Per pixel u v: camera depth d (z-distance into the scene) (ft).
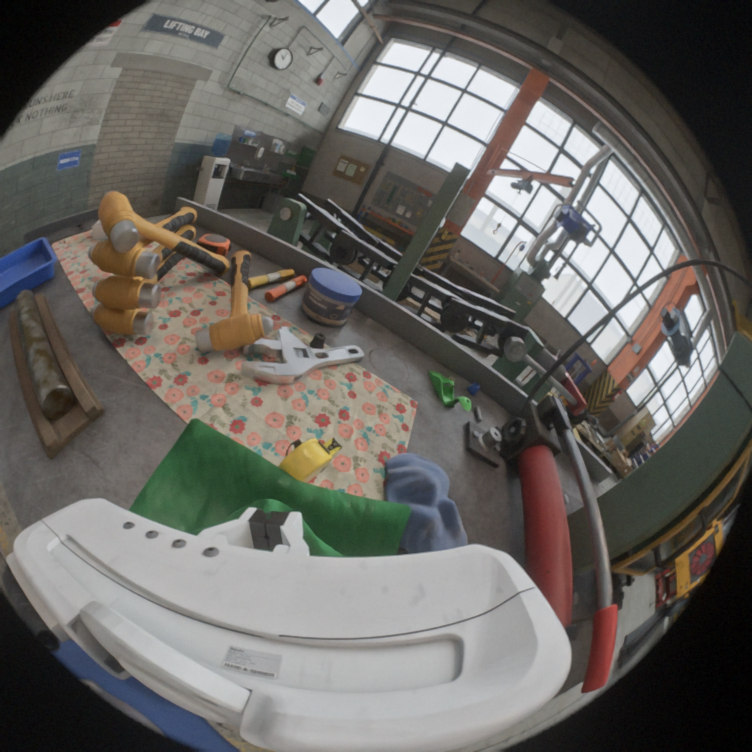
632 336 12.210
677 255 6.359
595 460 1.655
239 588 0.165
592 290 12.798
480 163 10.608
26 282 0.522
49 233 1.515
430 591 0.164
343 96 12.010
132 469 0.536
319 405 1.068
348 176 15.885
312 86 9.322
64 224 1.732
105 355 0.720
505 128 8.586
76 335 0.678
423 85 9.724
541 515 0.805
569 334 15.263
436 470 0.931
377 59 9.325
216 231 1.977
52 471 0.341
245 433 0.823
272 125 10.093
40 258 0.716
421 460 1.014
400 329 1.858
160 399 0.748
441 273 17.128
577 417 5.854
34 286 0.602
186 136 6.526
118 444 0.556
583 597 0.546
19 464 0.244
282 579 0.188
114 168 4.666
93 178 4.078
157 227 0.787
